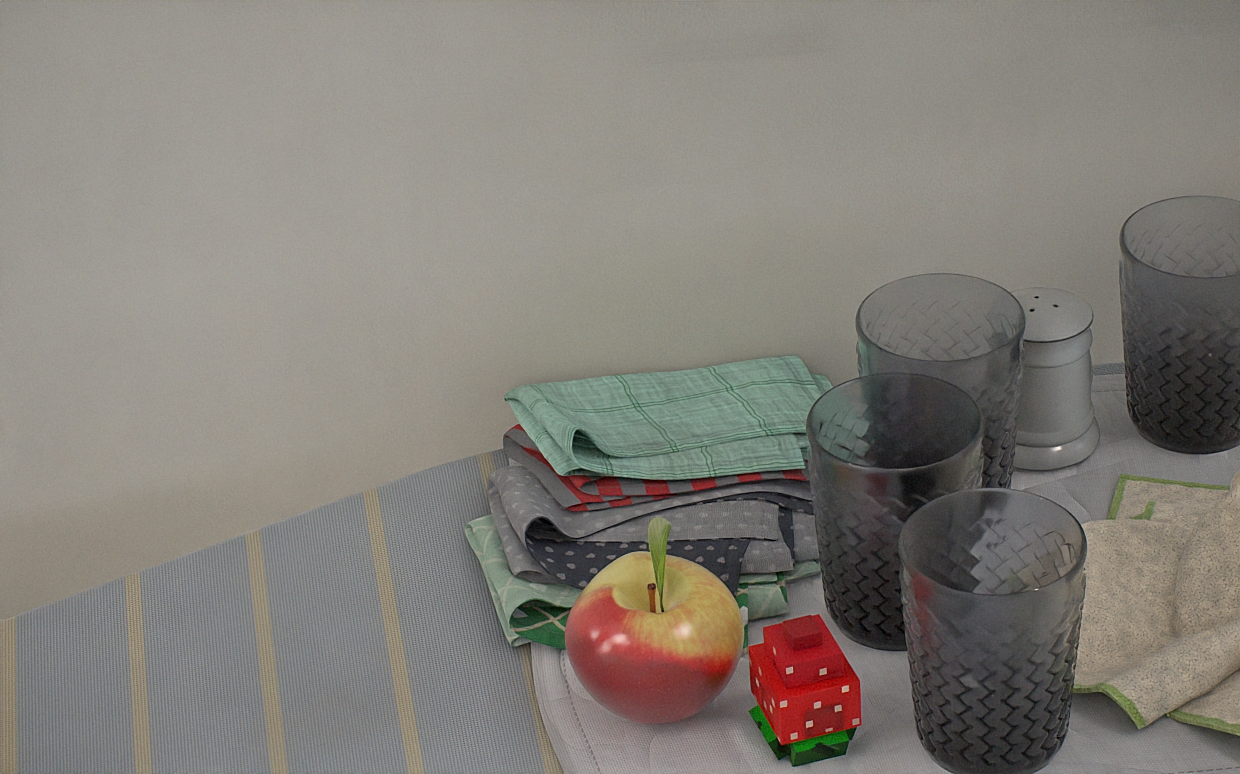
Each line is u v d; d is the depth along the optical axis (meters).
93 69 1.607
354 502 1.683
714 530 1.619
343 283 1.690
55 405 1.701
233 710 1.549
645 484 1.644
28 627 1.610
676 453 1.660
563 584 1.599
